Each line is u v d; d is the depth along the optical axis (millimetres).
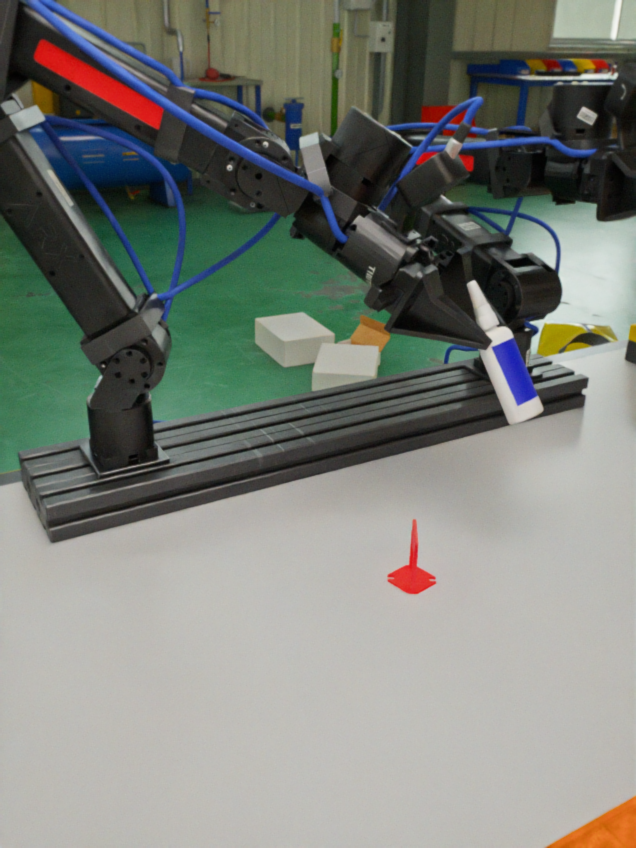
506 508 825
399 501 834
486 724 568
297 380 3049
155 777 523
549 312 983
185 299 3921
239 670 611
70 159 738
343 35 6832
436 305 685
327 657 626
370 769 532
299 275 4335
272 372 3115
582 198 849
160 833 487
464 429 961
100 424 778
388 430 903
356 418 914
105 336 738
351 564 735
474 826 495
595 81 7194
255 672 610
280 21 6524
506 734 560
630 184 749
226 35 6356
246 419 906
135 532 774
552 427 996
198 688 594
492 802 511
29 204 690
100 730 557
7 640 636
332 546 759
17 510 805
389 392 981
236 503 825
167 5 5930
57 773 524
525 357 1009
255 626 656
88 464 812
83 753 539
